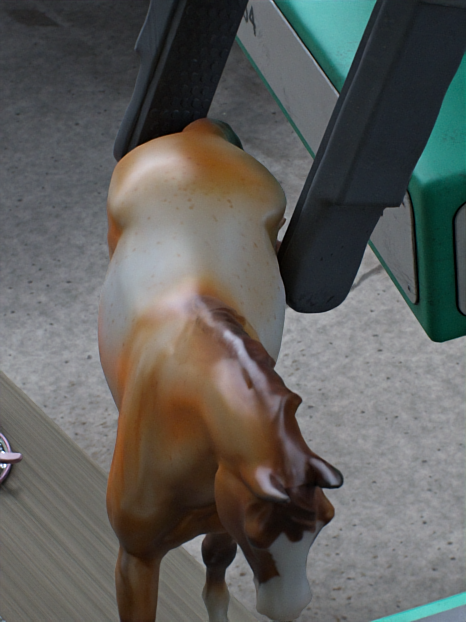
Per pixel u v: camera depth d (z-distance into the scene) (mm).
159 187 499
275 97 902
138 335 471
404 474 1965
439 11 482
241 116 2550
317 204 505
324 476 392
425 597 1826
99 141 2540
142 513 454
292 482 394
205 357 429
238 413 405
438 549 1874
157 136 563
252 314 484
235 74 2639
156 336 460
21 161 2522
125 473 455
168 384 444
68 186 2462
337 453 2001
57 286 2291
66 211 2417
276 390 405
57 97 2643
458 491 1936
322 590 1848
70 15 2827
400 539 1891
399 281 766
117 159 570
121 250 496
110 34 2768
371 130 491
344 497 1947
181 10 544
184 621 728
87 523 777
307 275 513
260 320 487
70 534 773
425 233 719
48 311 2254
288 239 514
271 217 505
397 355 2118
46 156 2525
